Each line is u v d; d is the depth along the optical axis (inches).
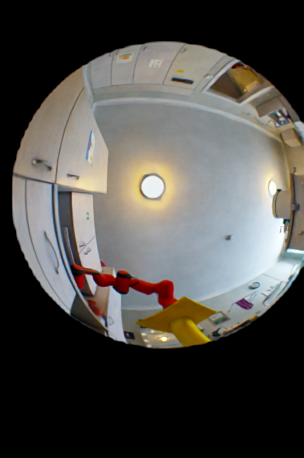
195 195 91.55
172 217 88.12
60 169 16.99
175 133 89.68
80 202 40.53
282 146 121.42
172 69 51.25
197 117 93.73
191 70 50.87
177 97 83.76
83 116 22.72
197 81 62.19
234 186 98.61
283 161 120.13
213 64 39.60
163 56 37.29
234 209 98.28
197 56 34.25
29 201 8.16
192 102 89.54
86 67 24.63
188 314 20.15
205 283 92.93
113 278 34.32
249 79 66.43
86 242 42.39
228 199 97.13
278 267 97.63
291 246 24.78
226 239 96.58
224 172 96.86
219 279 95.78
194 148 92.23
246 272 102.98
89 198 51.42
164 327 18.96
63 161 17.80
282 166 118.54
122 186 82.18
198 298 91.15
